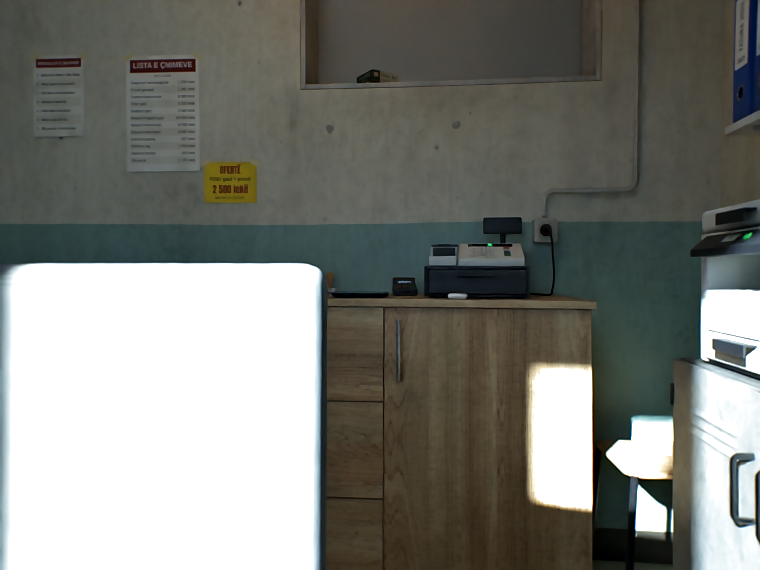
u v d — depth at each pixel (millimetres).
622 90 2249
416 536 1842
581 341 1792
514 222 2168
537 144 2279
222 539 532
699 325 2229
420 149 2321
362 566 1859
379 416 1851
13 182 2479
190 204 2410
